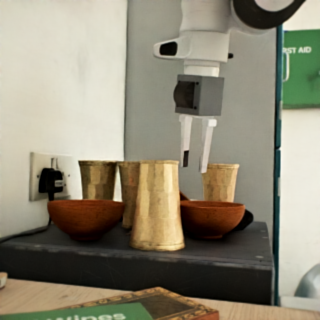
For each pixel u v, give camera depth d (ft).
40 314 0.587
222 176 2.618
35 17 2.325
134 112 3.846
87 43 3.032
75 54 2.838
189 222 2.023
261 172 3.547
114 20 3.583
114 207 1.926
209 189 2.656
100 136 3.315
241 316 1.270
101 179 2.419
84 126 3.007
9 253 1.783
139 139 3.827
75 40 2.834
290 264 7.381
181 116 2.443
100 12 3.266
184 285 1.590
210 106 2.289
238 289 1.539
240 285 1.538
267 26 1.929
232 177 2.649
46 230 2.231
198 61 2.228
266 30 2.101
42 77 2.412
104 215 1.891
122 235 2.130
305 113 7.387
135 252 1.717
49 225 2.288
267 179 3.533
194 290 1.580
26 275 1.760
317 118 7.334
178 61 3.755
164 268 1.611
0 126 2.028
